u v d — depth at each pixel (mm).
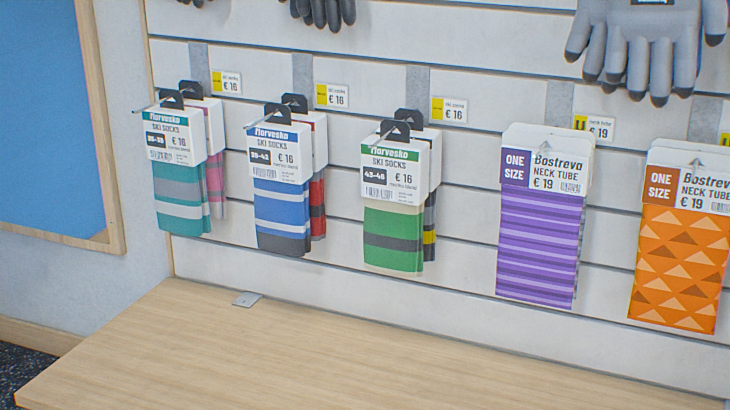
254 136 1439
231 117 1588
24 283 2036
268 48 1513
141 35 1622
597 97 1302
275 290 1706
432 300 1565
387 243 1412
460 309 1548
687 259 1269
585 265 1420
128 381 1471
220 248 1722
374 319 1659
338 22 1353
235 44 1537
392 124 1345
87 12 1627
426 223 1441
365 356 1533
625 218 1358
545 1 1278
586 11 1139
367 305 1629
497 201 1436
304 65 1482
